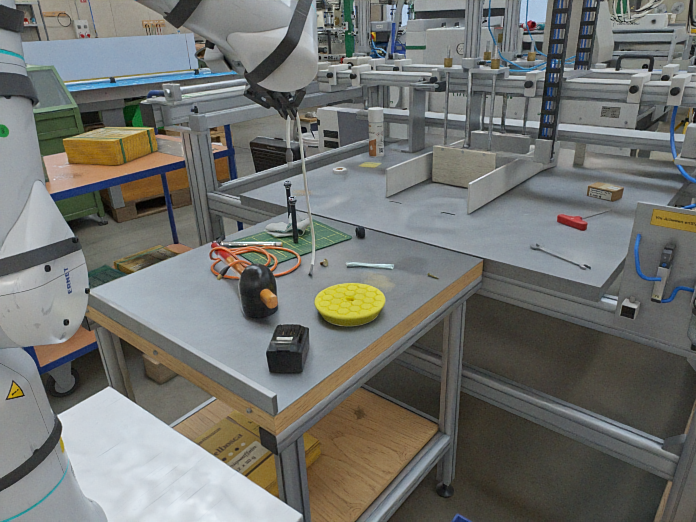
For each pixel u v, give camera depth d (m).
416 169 1.905
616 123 3.004
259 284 1.082
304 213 1.699
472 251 1.378
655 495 1.551
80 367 2.238
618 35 3.306
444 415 1.454
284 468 0.916
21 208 0.466
